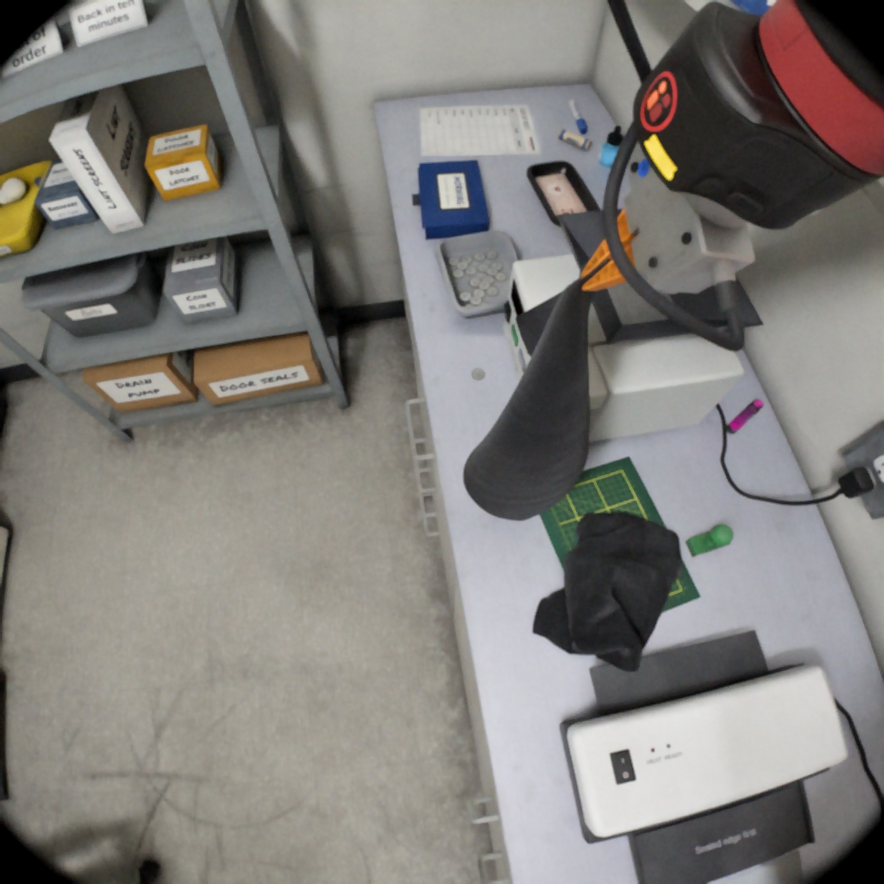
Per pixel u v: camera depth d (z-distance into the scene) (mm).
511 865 573
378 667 1501
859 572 694
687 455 808
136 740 1405
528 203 1067
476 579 729
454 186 1042
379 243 1710
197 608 1580
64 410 1910
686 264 245
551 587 722
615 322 681
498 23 1122
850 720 617
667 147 189
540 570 733
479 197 1027
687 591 712
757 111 155
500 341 910
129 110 1080
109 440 1847
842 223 628
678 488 784
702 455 807
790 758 542
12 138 1112
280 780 1366
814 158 168
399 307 2015
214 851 1278
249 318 1450
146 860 1244
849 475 617
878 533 652
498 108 1227
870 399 639
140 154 1122
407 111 1228
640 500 773
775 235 765
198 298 1367
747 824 556
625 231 311
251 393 1746
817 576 717
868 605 680
